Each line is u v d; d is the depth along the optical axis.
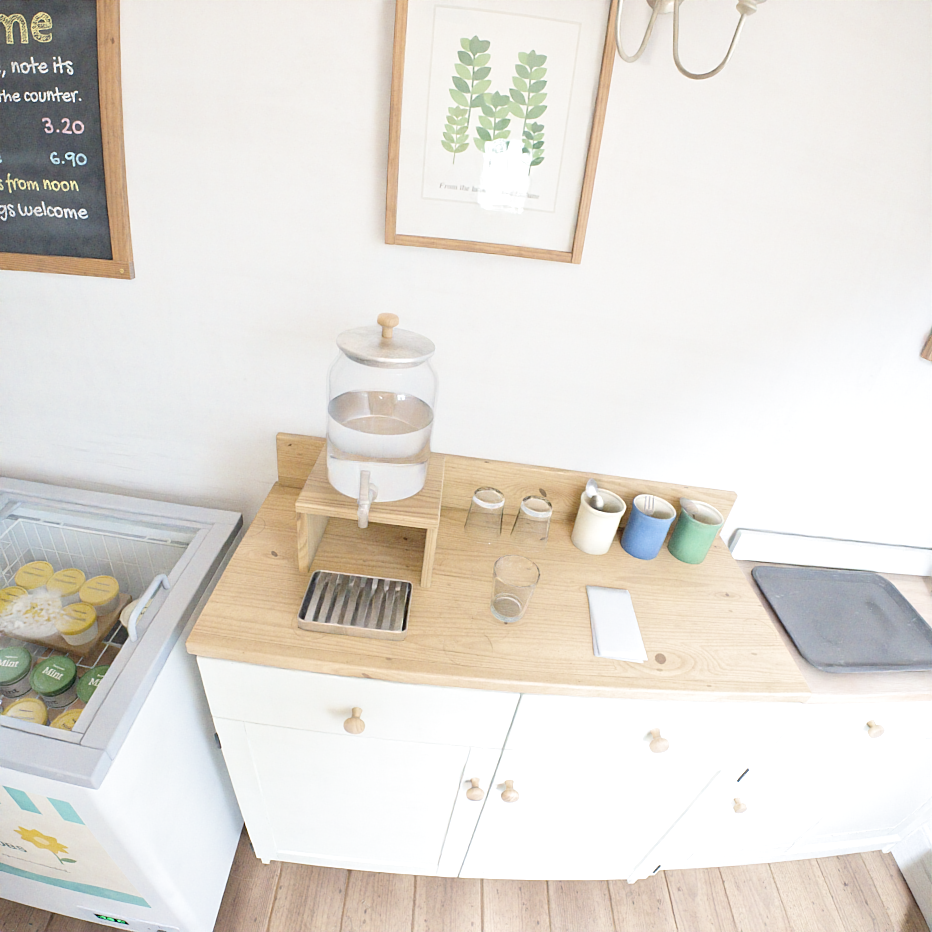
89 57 0.685
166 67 0.712
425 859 1.127
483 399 1.019
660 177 0.817
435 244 0.841
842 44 0.700
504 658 0.801
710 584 1.031
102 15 0.650
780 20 0.689
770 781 1.052
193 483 1.108
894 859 1.361
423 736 0.834
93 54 0.683
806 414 1.042
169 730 0.780
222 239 0.855
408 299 0.919
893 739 0.986
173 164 0.788
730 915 1.216
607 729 0.833
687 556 1.069
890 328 0.945
